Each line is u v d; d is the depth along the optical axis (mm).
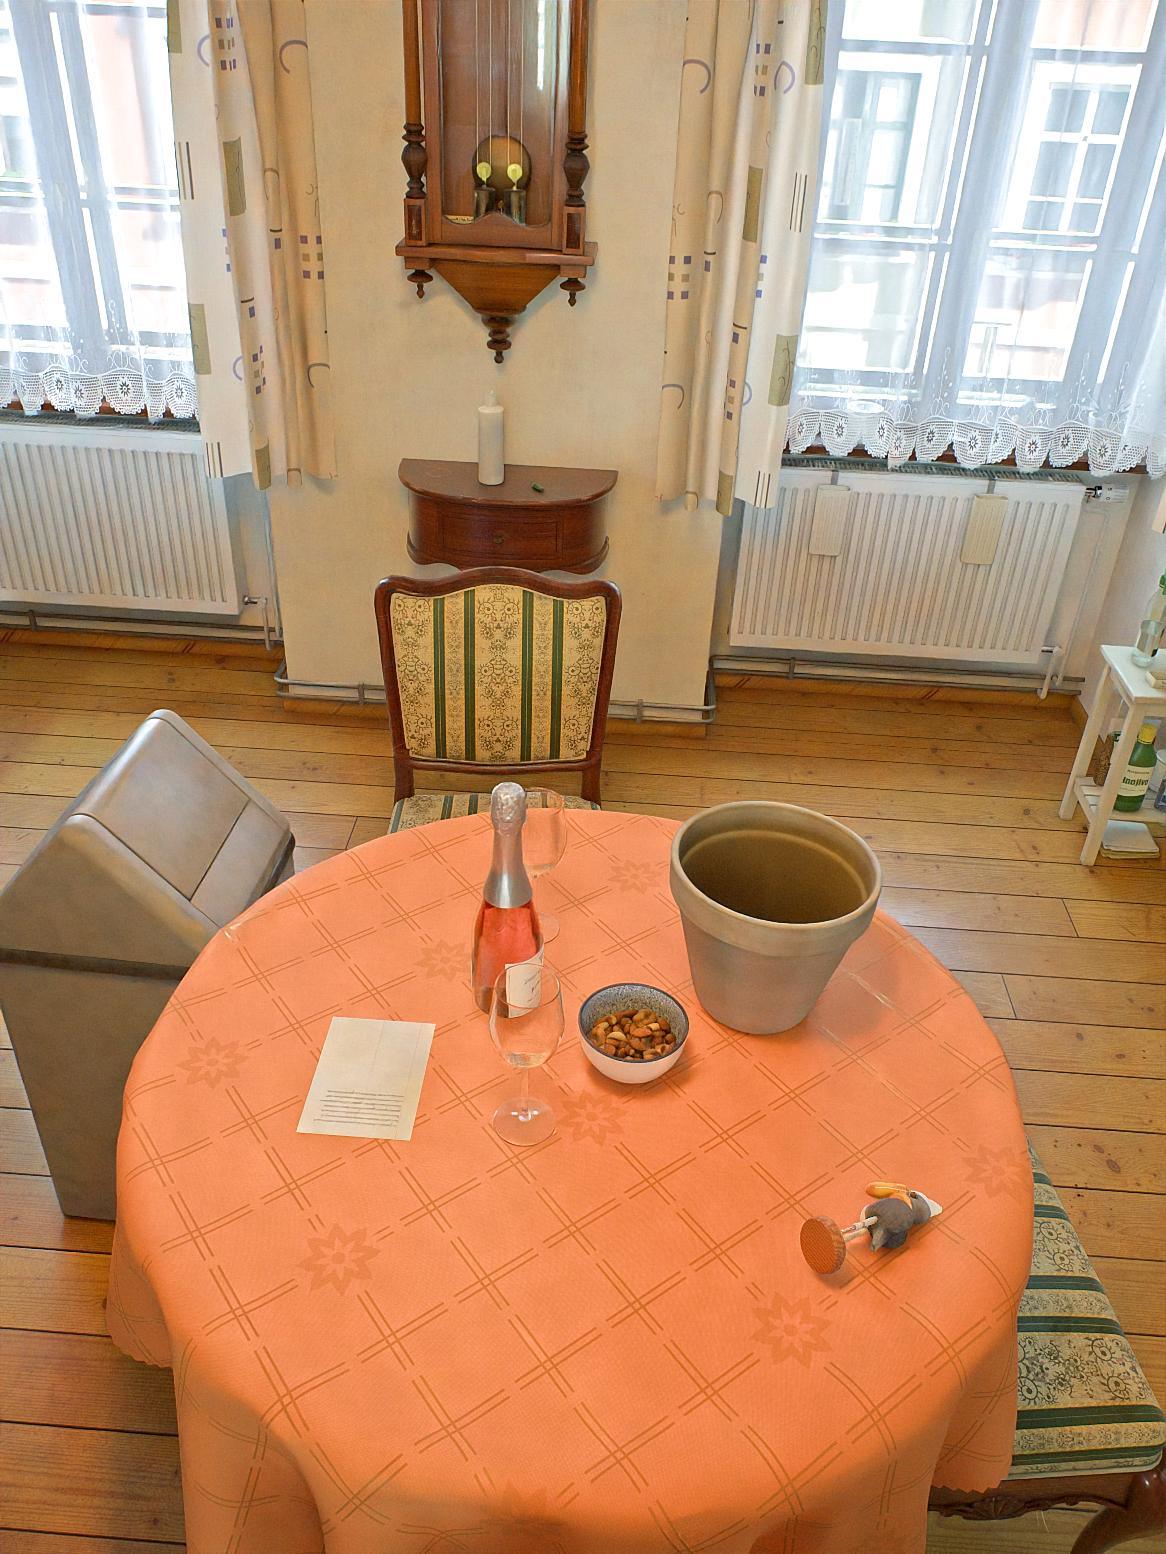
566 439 3099
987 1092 1422
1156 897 2991
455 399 3061
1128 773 2989
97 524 3511
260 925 1615
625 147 2730
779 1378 1121
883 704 3746
